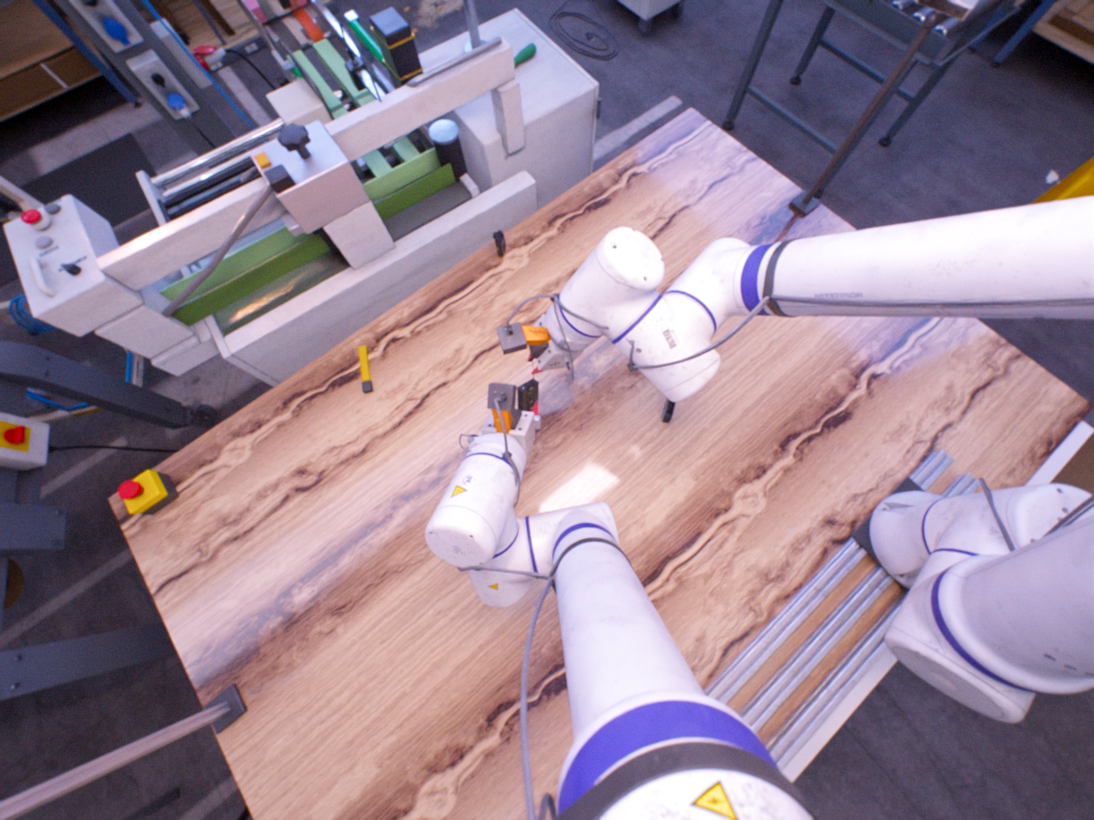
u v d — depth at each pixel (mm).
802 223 1174
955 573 570
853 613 833
